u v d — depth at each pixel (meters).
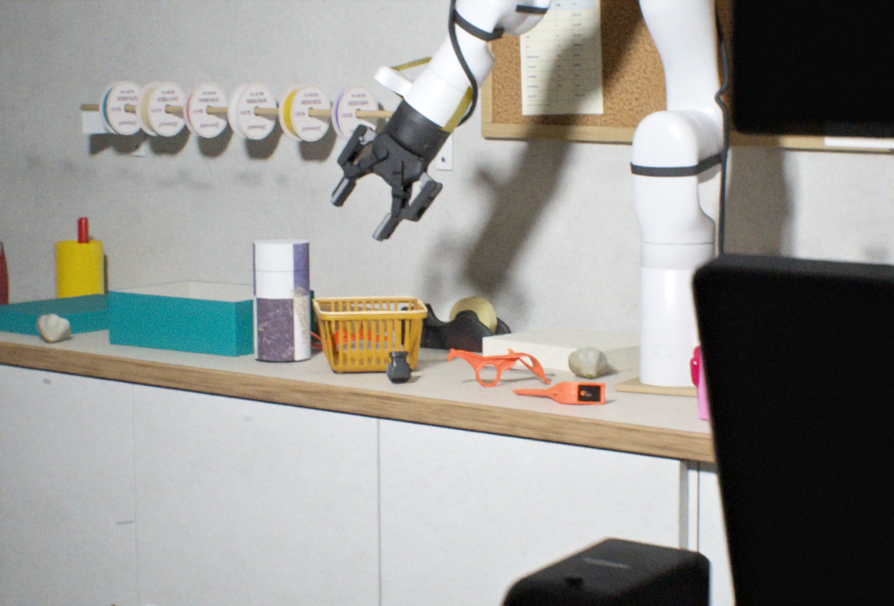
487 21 2.842
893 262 2.924
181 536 3.116
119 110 3.672
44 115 3.964
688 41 2.820
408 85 2.909
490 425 2.741
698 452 2.551
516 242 3.317
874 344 0.908
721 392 0.965
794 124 0.858
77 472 3.245
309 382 2.934
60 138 3.942
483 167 3.344
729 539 0.990
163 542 3.141
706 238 2.820
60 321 3.311
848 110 0.840
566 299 3.267
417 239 3.438
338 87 3.514
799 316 0.927
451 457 2.792
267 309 3.104
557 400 2.767
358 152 2.961
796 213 3.010
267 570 3.014
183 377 3.079
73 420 3.241
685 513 2.592
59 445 3.266
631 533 2.627
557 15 3.217
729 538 0.989
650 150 2.810
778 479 0.961
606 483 2.644
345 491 2.911
